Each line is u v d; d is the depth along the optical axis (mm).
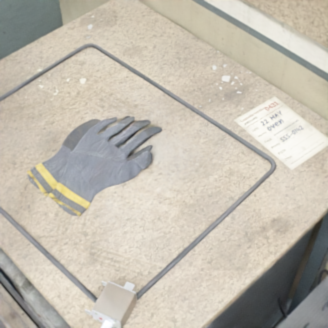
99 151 983
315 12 916
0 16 1491
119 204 929
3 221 910
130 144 990
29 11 1552
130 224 904
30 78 1112
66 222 908
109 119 1030
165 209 922
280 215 912
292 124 1037
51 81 1118
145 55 1164
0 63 1156
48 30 1644
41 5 1569
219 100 1079
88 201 927
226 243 880
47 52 1175
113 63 1149
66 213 919
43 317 893
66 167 962
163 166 978
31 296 887
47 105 1076
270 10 991
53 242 884
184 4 1190
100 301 780
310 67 1018
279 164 979
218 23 1143
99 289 833
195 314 806
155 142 1013
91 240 886
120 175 953
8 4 1486
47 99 1086
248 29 1086
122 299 782
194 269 852
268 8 992
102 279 843
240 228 897
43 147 1009
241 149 1001
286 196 935
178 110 1063
